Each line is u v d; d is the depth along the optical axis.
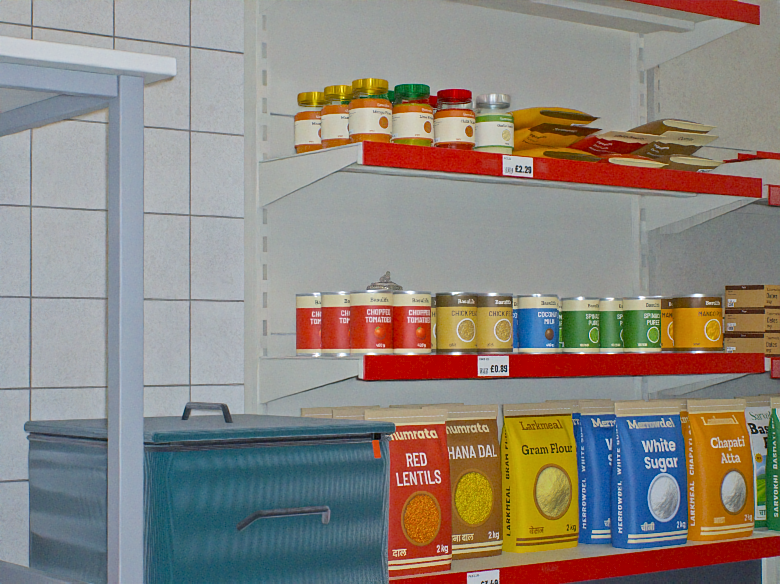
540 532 2.874
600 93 3.359
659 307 3.012
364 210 2.971
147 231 2.720
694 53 3.541
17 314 2.571
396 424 2.613
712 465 3.025
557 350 2.859
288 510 2.249
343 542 2.343
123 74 2.072
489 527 2.799
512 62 3.210
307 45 2.906
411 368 2.600
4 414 2.552
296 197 2.879
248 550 2.243
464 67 3.132
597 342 3.024
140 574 2.060
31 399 2.581
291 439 2.288
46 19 2.620
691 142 3.183
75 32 2.651
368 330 2.603
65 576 2.376
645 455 2.926
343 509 2.344
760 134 3.668
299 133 2.758
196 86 2.789
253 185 2.814
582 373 2.834
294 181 2.716
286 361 2.725
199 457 2.199
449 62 3.109
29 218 2.589
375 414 2.586
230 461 2.228
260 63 2.820
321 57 2.924
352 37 2.968
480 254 3.141
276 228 2.851
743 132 3.632
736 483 3.059
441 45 3.099
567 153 2.915
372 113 2.617
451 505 2.642
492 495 2.807
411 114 2.671
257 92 2.814
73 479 2.356
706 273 3.540
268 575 2.262
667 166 3.108
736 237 3.605
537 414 2.930
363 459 2.368
